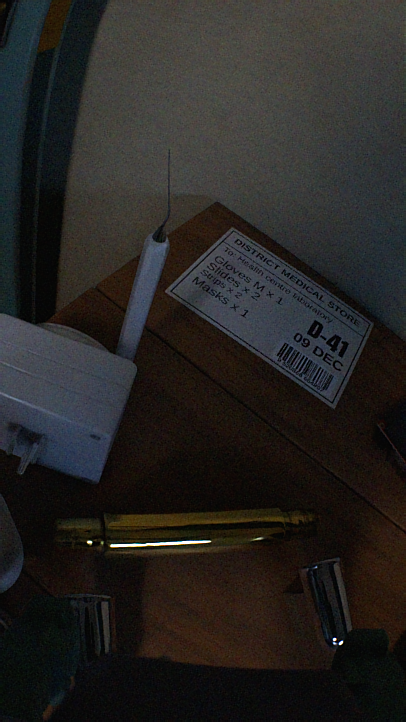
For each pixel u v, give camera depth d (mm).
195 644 223
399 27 219
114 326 314
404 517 299
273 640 234
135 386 295
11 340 204
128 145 447
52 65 331
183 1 295
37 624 127
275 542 246
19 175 416
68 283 677
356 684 100
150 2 309
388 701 85
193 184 435
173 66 355
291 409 319
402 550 285
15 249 500
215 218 402
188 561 248
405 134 287
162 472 271
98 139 463
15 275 536
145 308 230
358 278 396
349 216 363
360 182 337
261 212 413
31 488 244
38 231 639
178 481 271
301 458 302
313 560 267
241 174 398
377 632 128
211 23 304
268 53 302
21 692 78
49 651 108
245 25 291
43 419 199
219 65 333
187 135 401
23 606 209
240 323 346
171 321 329
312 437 312
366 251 375
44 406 193
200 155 408
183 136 404
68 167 518
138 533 224
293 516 255
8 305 592
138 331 246
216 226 396
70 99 444
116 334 311
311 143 340
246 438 298
